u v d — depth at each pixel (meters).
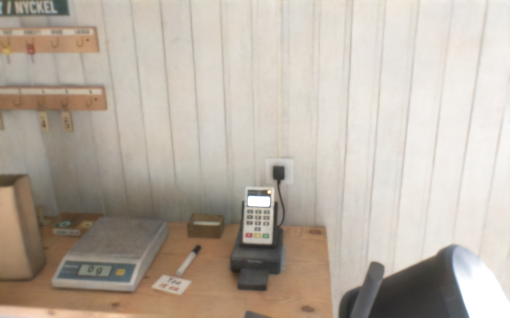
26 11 1.233
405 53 1.160
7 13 1.241
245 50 1.206
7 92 1.303
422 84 1.181
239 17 1.179
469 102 1.189
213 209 1.380
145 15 1.206
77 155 1.373
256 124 1.280
